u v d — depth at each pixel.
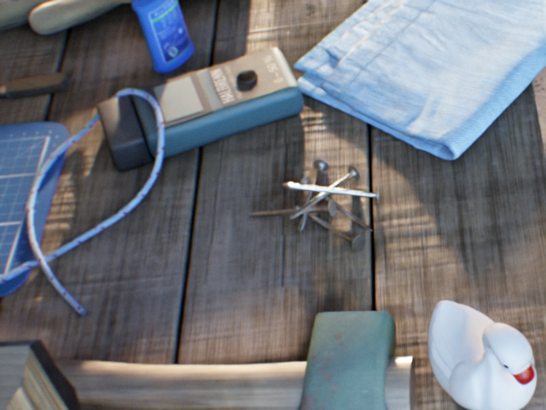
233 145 0.903
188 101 0.900
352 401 0.700
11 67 0.998
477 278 0.788
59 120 0.944
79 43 1.012
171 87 0.914
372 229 0.826
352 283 0.796
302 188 0.835
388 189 0.854
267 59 0.928
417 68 0.927
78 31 1.024
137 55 0.992
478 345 0.698
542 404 0.715
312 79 0.943
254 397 0.711
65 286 0.819
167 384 0.722
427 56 0.936
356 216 0.838
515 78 0.900
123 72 0.978
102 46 1.006
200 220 0.851
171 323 0.787
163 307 0.797
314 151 0.889
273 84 0.906
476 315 0.718
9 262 0.836
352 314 0.733
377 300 0.784
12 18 1.019
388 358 0.716
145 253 0.834
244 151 0.897
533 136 0.878
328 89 0.927
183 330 0.782
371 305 0.783
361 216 0.838
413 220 0.830
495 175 0.853
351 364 0.709
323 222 0.831
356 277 0.799
